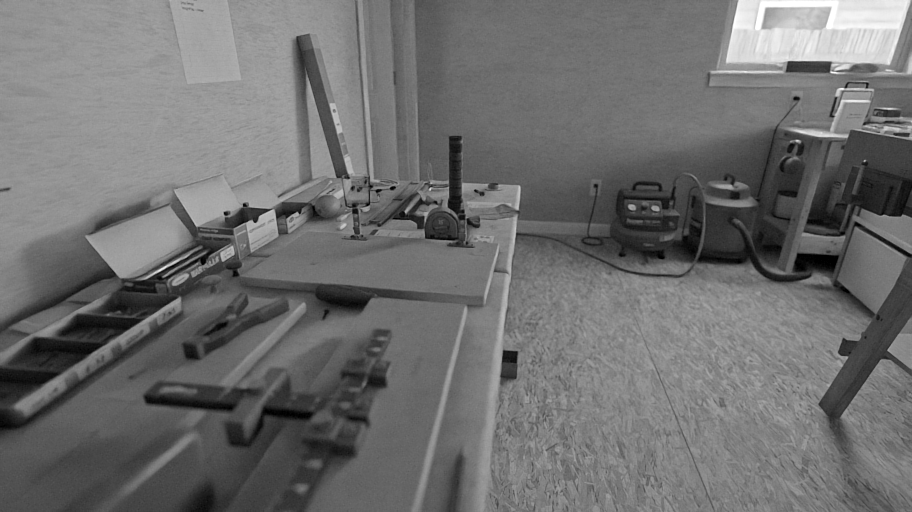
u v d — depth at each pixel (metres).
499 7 2.912
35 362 0.609
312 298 0.800
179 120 1.056
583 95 3.030
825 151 2.480
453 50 3.042
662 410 1.618
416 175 3.308
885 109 2.602
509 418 1.576
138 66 0.938
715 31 2.794
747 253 2.812
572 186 3.257
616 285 2.565
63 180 0.800
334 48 1.848
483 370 0.611
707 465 1.393
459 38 3.010
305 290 0.826
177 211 1.066
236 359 0.598
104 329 0.692
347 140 2.034
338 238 1.030
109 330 0.678
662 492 1.302
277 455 0.425
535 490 1.306
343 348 0.589
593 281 2.612
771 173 2.957
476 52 3.026
